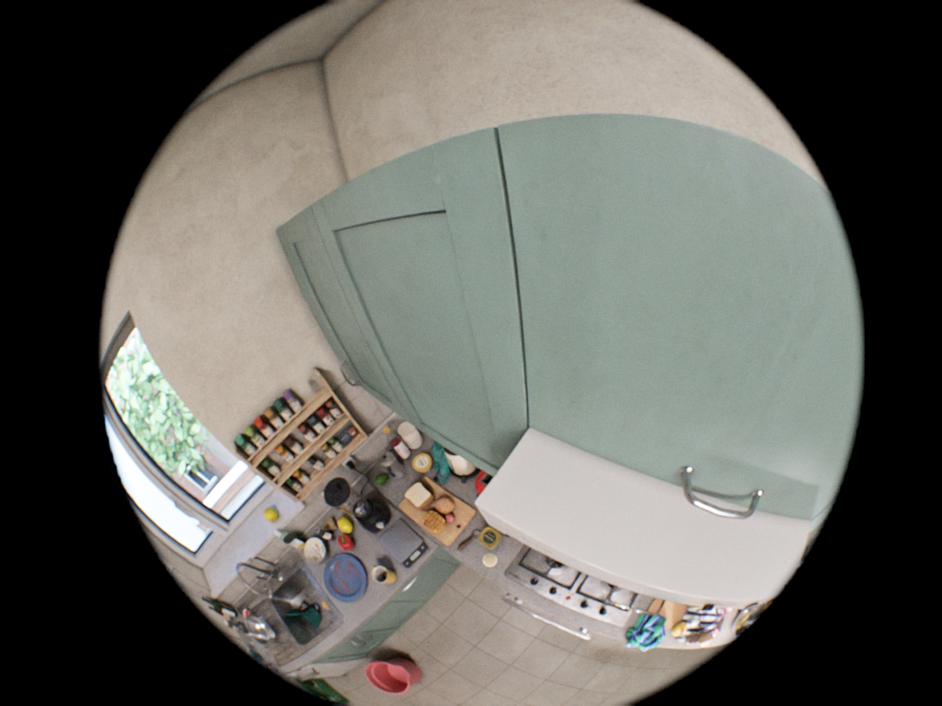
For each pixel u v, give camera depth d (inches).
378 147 23.98
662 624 16.22
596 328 8.38
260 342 28.45
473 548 36.38
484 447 22.62
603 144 4.66
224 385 24.38
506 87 13.15
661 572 6.89
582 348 9.28
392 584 31.35
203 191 14.04
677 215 4.65
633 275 6.47
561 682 23.01
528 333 10.56
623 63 7.39
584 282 7.66
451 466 46.44
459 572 57.49
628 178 4.89
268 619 18.28
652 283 6.21
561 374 10.78
